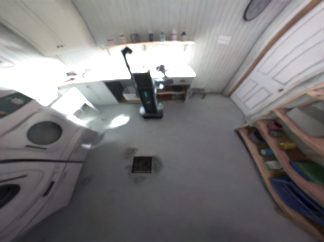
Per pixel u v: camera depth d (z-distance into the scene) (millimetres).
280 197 755
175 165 1212
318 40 741
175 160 1261
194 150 1355
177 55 1535
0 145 474
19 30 870
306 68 791
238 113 1879
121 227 721
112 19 960
